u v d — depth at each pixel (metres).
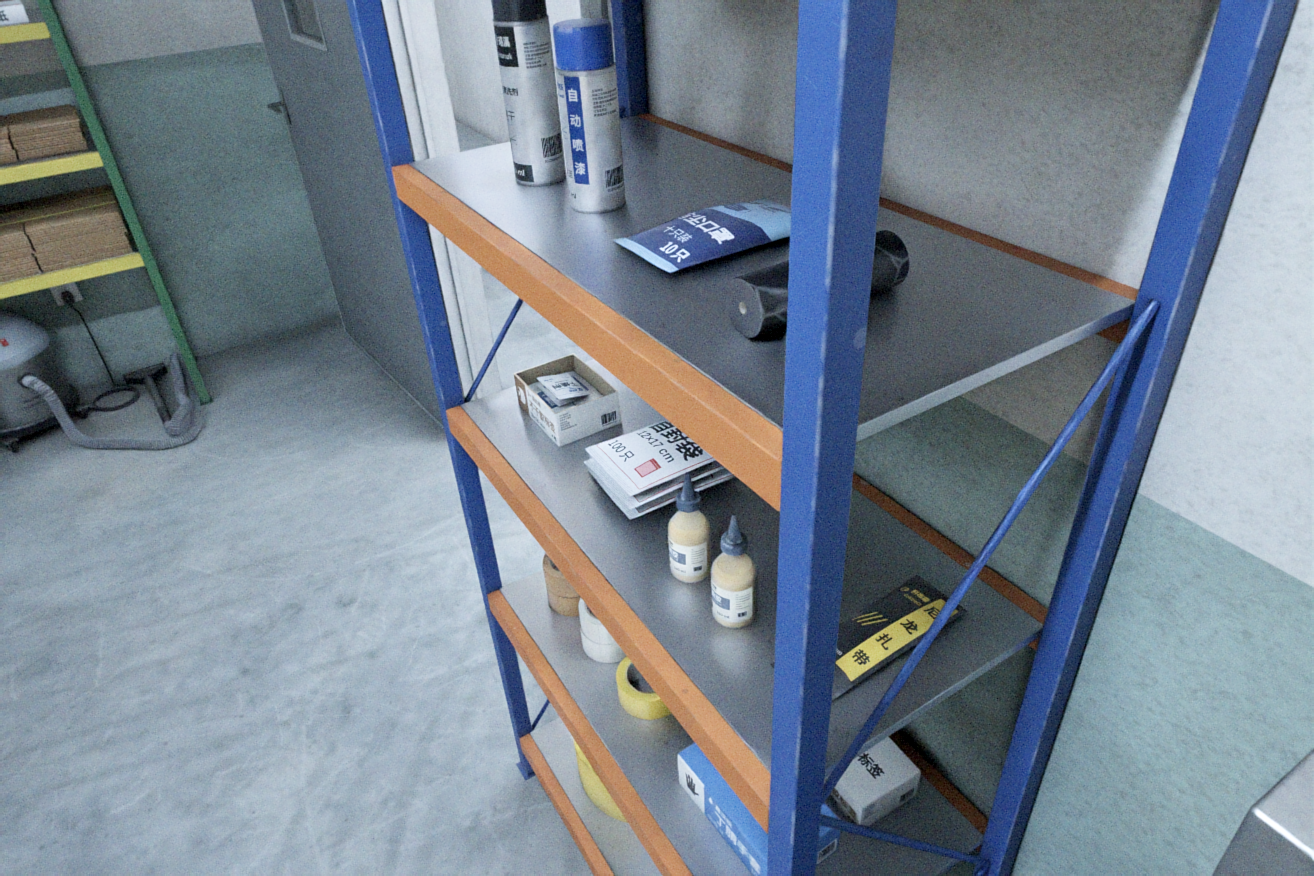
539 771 1.814
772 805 0.784
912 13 0.875
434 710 2.129
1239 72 0.608
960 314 0.737
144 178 3.359
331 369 3.609
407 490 2.884
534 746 1.866
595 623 1.435
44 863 1.847
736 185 1.046
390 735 2.074
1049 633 0.948
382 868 1.800
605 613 1.028
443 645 2.304
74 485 3.006
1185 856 0.940
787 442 0.558
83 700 2.211
